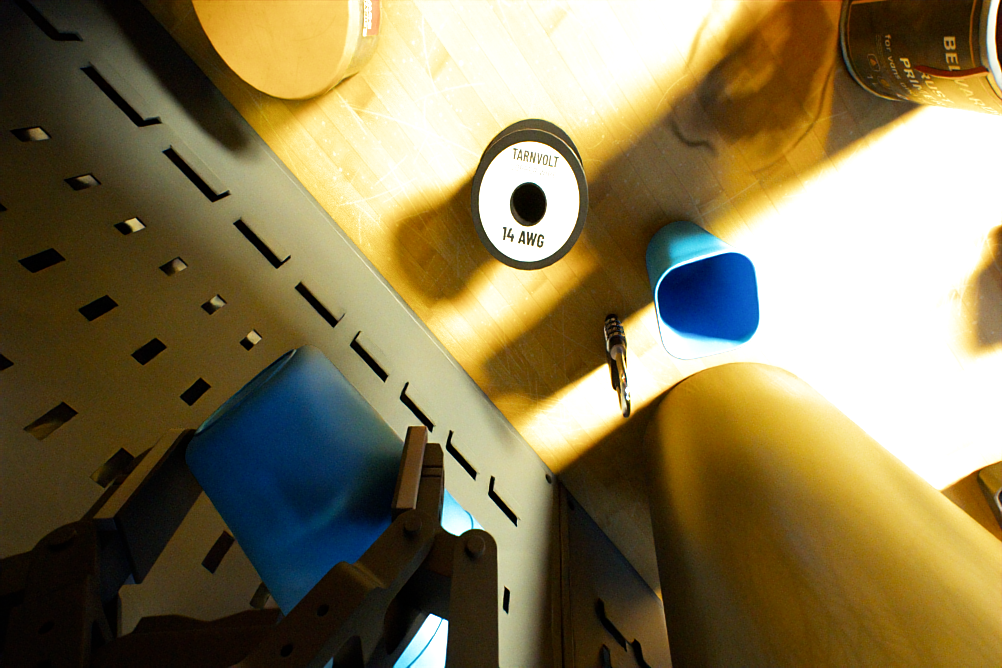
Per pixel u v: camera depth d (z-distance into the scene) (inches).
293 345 13.21
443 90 16.02
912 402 18.13
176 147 13.53
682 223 16.09
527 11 14.97
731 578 11.79
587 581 18.68
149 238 11.67
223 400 10.86
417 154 16.85
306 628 4.48
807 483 12.12
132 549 6.06
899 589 9.40
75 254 10.24
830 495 11.61
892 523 10.61
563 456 20.79
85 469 8.47
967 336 17.09
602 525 21.89
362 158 17.13
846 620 9.42
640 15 14.70
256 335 16.84
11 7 12.39
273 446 6.22
